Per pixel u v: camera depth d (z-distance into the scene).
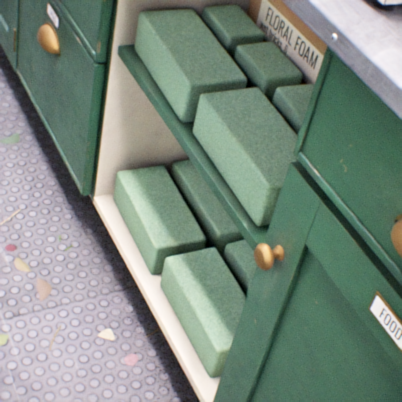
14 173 1.849
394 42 0.768
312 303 0.967
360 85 0.801
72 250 1.702
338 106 0.839
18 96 2.073
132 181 1.602
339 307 0.918
